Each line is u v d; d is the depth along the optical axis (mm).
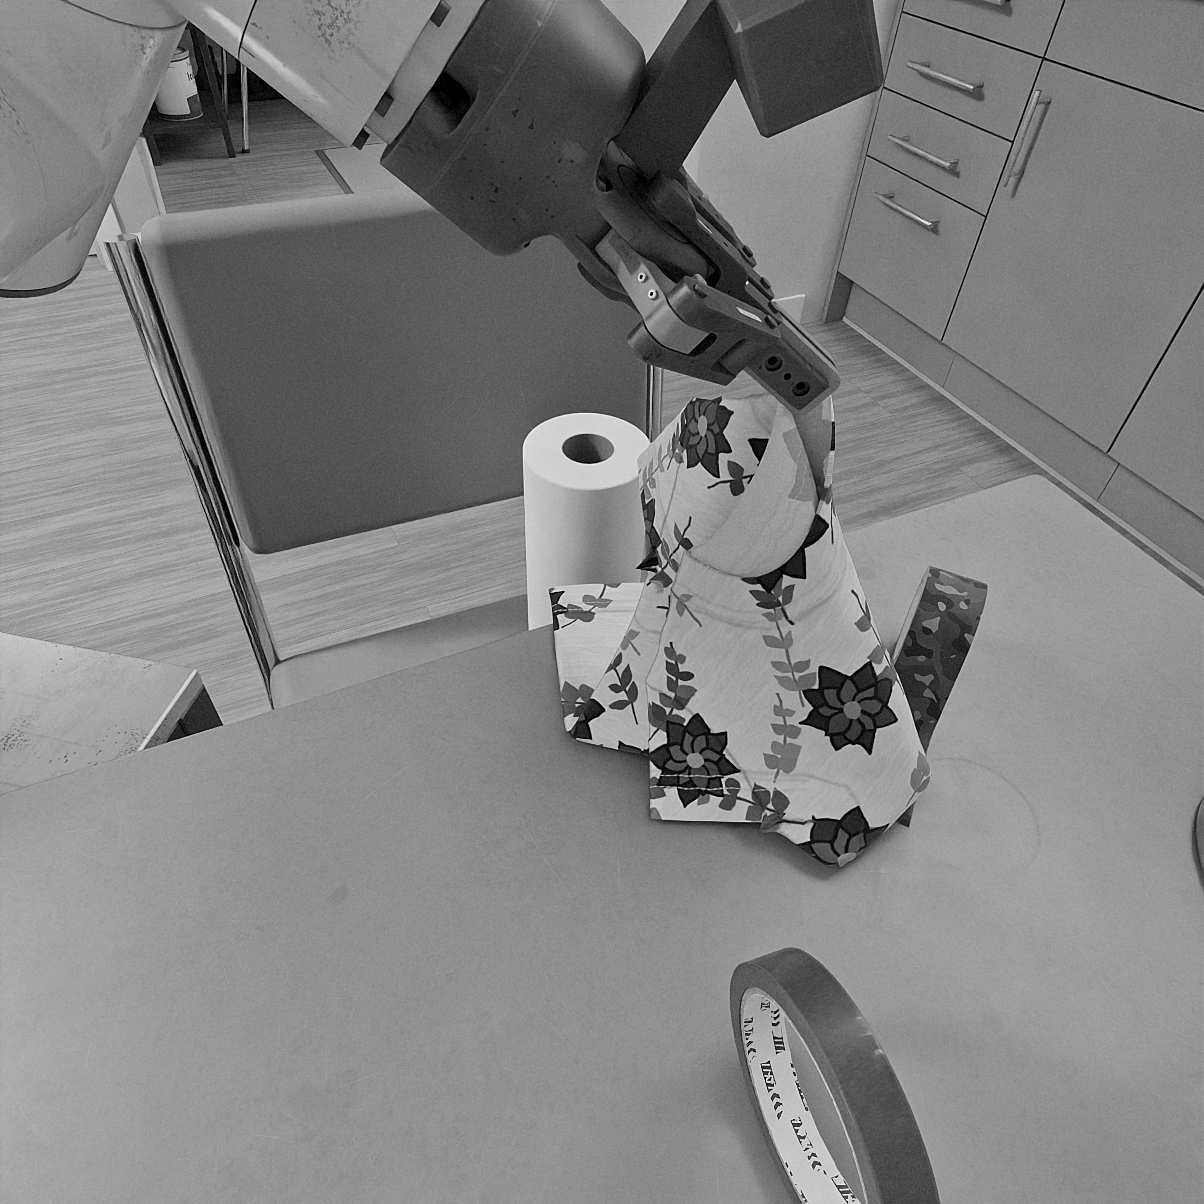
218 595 1517
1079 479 1802
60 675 548
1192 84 1341
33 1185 292
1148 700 462
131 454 1804
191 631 1455
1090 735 443
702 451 374
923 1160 228
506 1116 311
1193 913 376
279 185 2911
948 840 397
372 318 623
